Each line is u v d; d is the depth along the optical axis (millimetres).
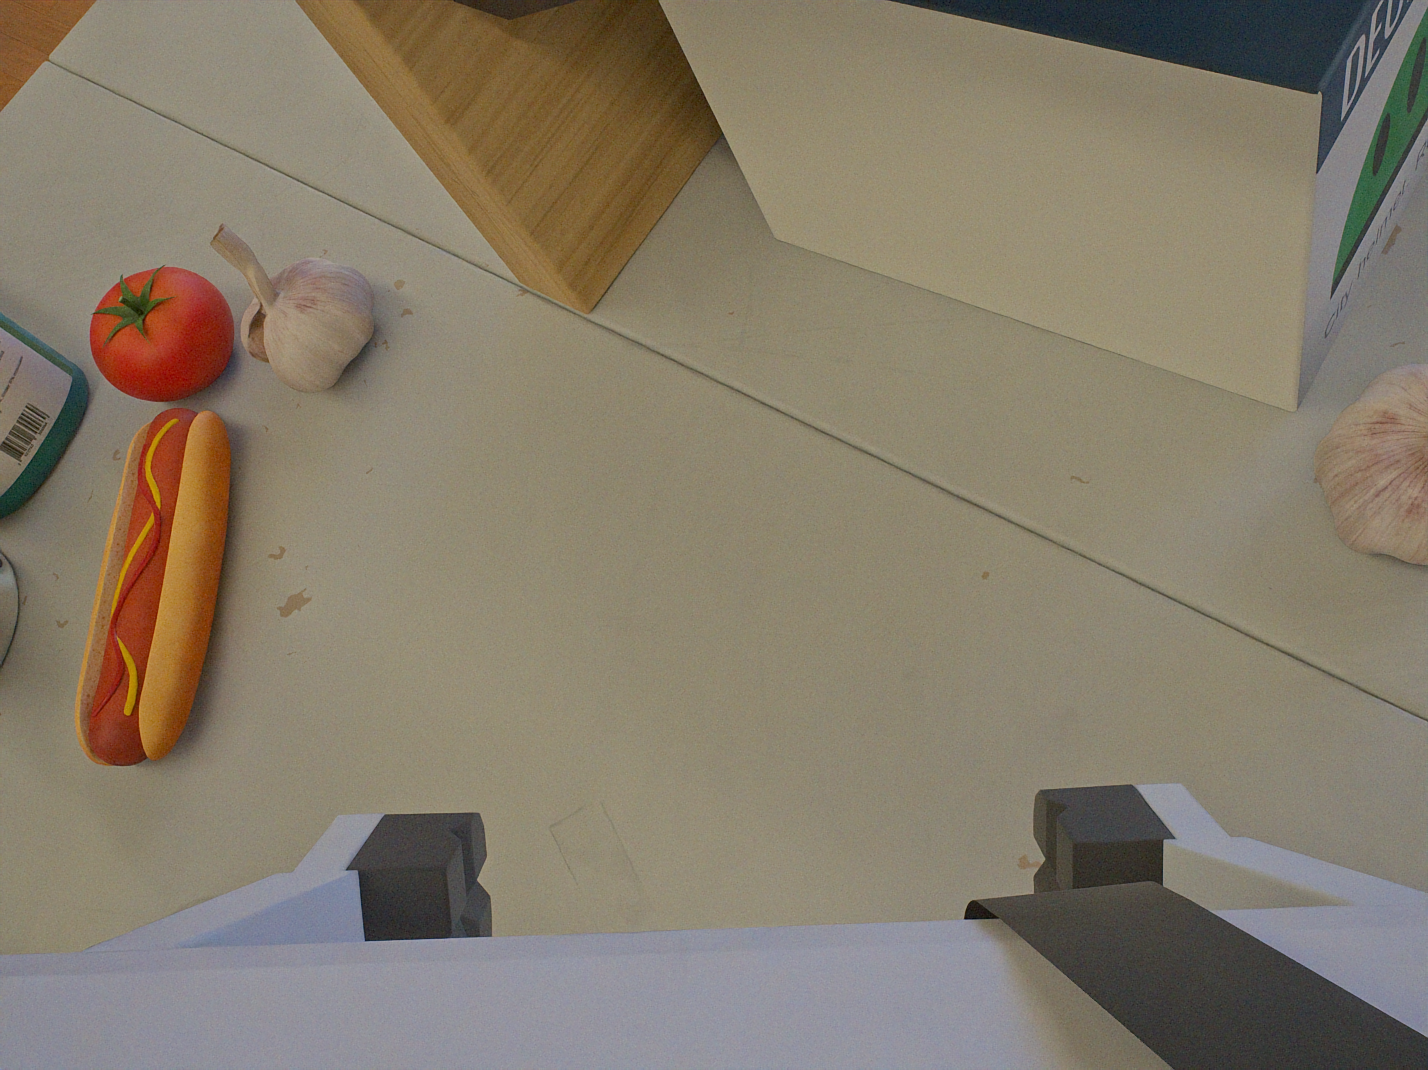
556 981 83
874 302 491
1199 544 415
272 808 486
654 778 442
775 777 429
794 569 457
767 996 81
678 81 513
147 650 501
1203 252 372
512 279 555
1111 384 446
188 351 551
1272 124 313
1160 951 79
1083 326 445
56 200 678
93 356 560
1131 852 123
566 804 449
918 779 413
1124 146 350
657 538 480
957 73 362
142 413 593
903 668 430
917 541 446
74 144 692
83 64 720
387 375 555
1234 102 314
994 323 471
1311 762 379
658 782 441
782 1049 75
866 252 484
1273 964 76
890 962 84
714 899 419
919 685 425
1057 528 432
